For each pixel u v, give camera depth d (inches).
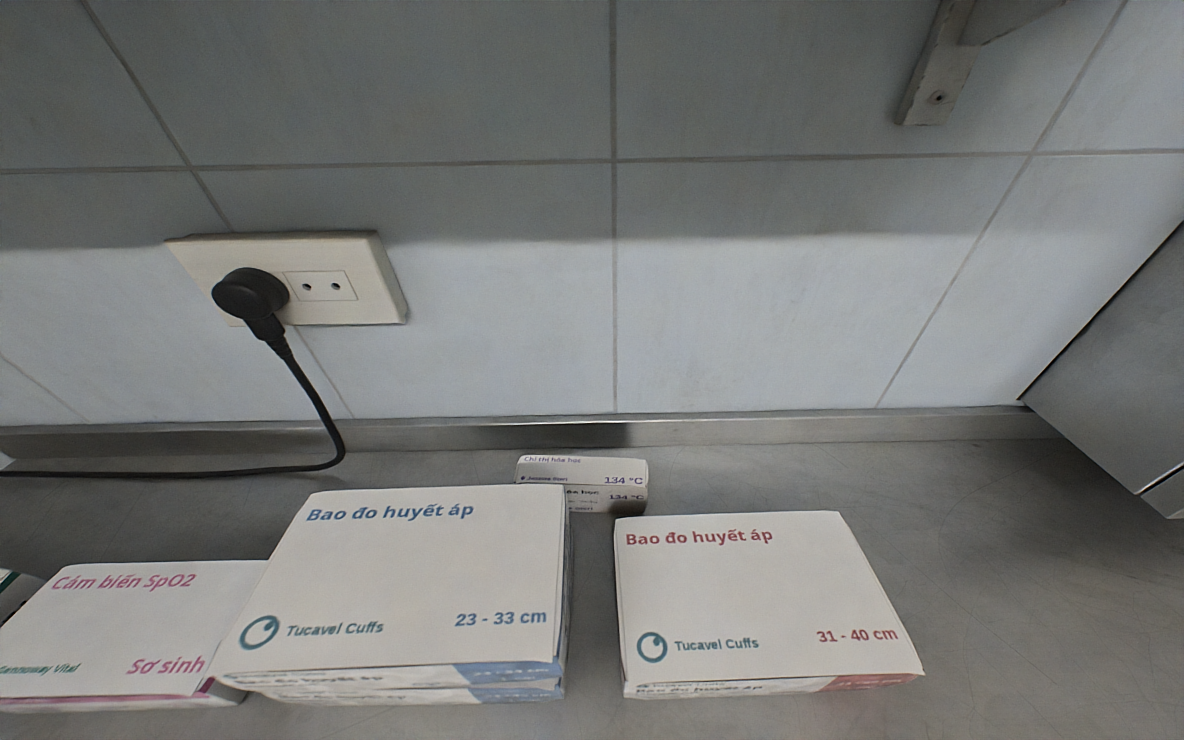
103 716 11.04
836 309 14.19
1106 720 10.72
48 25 8.90
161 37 9.06
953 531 14.88
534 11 8.88
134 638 10.96
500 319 14.24
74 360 15.14
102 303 13.54
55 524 15.55
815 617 10.99
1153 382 13.09
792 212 11.90
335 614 9.41
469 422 17.07
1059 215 12.10
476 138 10.49
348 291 12.27
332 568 10.24
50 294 13.29
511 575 10.06
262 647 8.91
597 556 14.32
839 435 17.85
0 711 11.15
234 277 11.25
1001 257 12.98
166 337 14.51
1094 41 9.38
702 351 15.35
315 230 12.03
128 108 9.93
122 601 11.70
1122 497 15.88
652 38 9.22
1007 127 10.53
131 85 9.63
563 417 17.23
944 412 17.18
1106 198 11.79
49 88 9.64
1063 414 15.69
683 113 10.20
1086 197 11.76
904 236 12.45
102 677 10.29
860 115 10.29
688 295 13.71
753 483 16.60
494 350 15.15
